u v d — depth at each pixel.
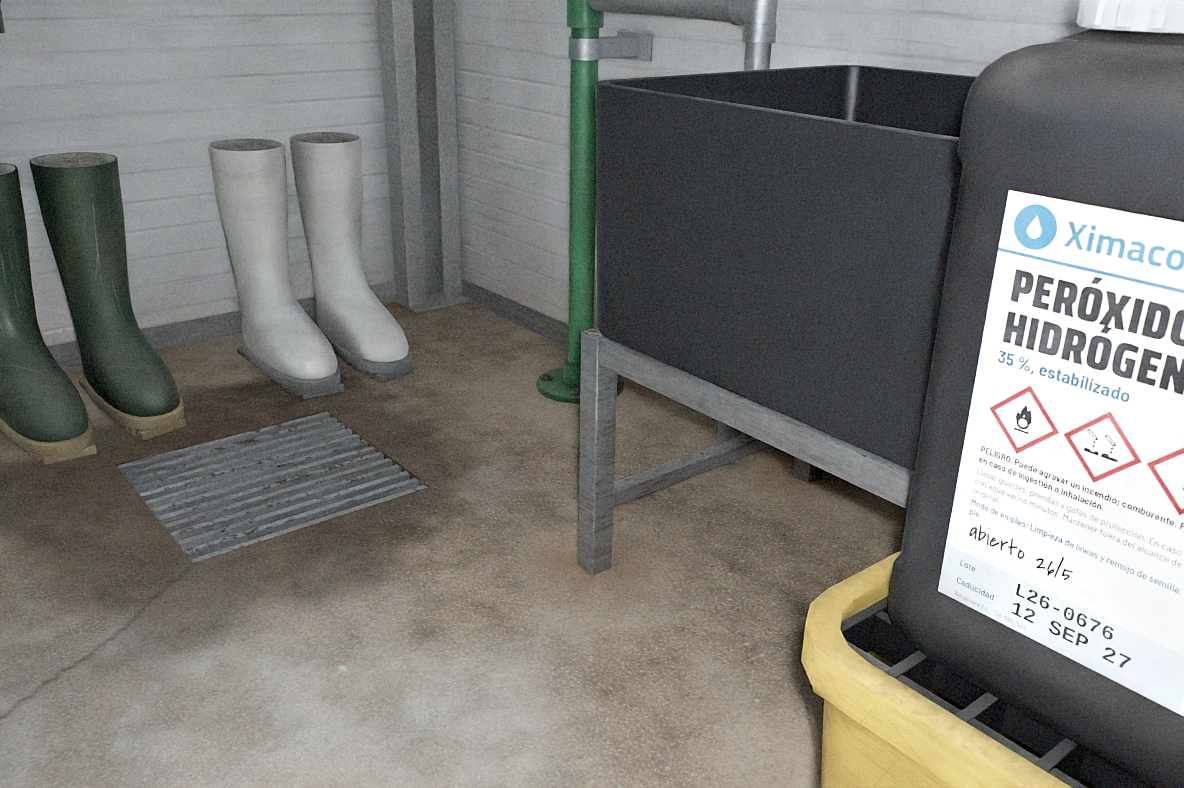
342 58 1.916
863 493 1.406
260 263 1.715
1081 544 0.502
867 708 0.571
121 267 1.588
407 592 1.167
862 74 1.225
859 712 0.576
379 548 1.253
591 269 1.649
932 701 0.567
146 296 1.829
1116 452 0.477
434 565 1.220
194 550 1.243
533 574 1.206
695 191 0.919
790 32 1.347
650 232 0.981
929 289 0.751
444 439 1.541
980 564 0.550
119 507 1.334
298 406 1.645
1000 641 0.550
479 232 2.073
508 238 1.995
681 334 0.983
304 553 1.239
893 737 0.560
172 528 1.297
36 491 1.370
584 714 0.983
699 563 1.234
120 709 0.978
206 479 1.416
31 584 1.168
